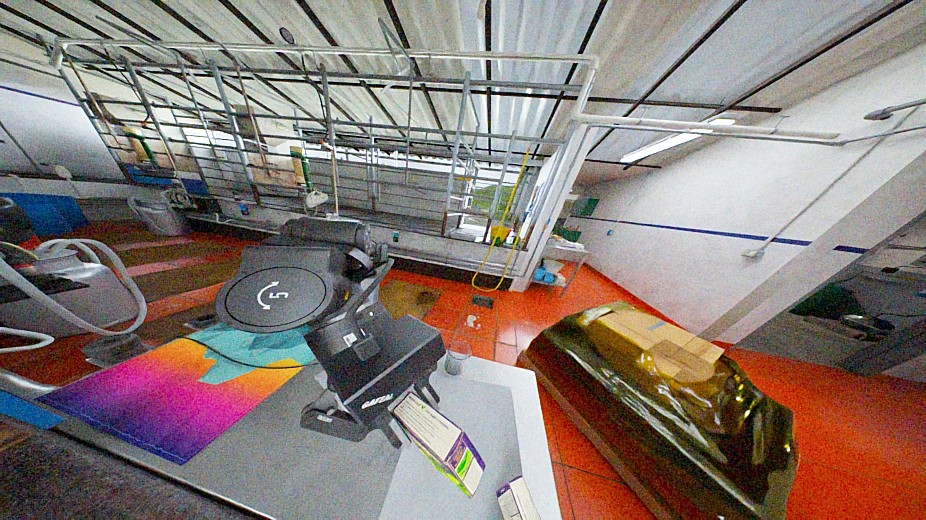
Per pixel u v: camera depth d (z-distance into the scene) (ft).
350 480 0.924
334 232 0.591
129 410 1.063
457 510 0.873
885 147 3.657
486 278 7.462
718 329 5.476
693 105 5.618
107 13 6.032
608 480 2.427
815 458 3.029
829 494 2.600
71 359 2.947
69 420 0.993
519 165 11.285
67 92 8.765
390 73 6.475
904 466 3.097
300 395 1.258
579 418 2.929
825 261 4.268
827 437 3.403
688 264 6.567
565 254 6.958
